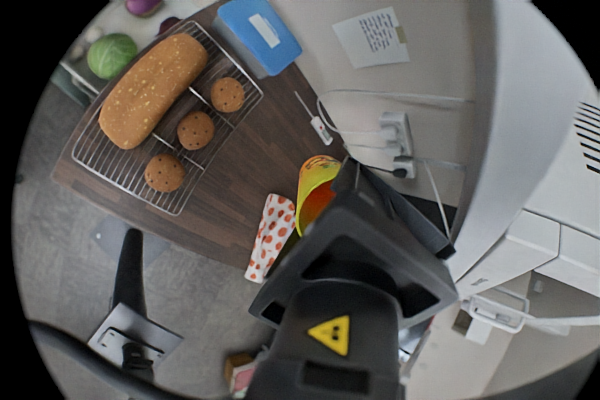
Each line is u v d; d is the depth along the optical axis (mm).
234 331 1662
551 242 71
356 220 58
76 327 502
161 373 1061
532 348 774
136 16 166
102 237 661
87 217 573
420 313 76
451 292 66
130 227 797
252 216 502
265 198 517
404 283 86
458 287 287
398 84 365
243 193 461
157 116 202
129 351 253
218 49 263
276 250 592
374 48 300
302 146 556
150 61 146
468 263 117
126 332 271
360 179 123
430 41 224
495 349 1254
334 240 80
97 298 654
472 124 340
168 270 1059
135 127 177
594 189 51
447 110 353
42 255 335
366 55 327
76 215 513
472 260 108
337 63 385
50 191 352
